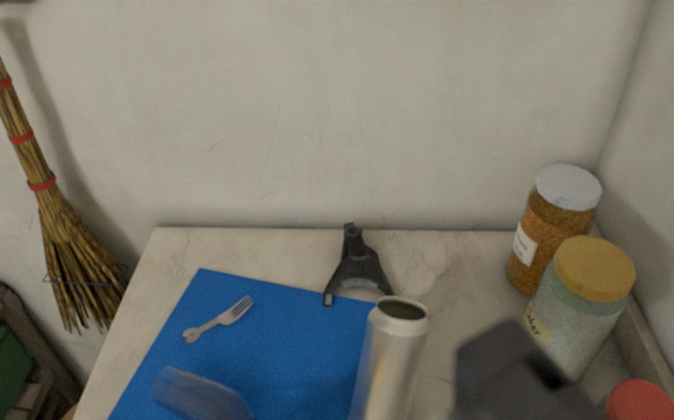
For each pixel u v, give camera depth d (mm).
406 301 530
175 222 880
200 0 616
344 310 700
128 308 715
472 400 141
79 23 639
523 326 154
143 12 628
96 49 665
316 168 786
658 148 575
